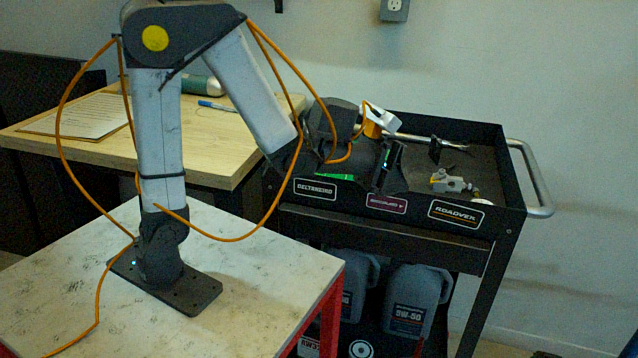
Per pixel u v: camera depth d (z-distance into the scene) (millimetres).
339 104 598
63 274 631
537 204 1200
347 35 1106
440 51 1059
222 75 487
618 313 1314
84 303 583
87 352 515
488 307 857
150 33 412
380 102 1177
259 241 714
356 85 1172
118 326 551
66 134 924
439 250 816
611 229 1175
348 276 1291
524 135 1109
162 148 501
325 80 1191
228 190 883
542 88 1035
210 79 1151
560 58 989
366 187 693
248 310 581
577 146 1084
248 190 1496
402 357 1266
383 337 1365
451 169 983
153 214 531
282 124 553
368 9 1057
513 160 1153
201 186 912
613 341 1377
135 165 858
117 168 877
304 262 671
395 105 1169
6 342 525
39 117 1016
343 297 1346
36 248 1795
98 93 1168
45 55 1347
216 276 637
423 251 829
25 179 1657
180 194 538
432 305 1256
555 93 1032
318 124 593
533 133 1099
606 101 1009
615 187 1111
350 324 1407
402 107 1166
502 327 1486
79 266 647
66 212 1092
